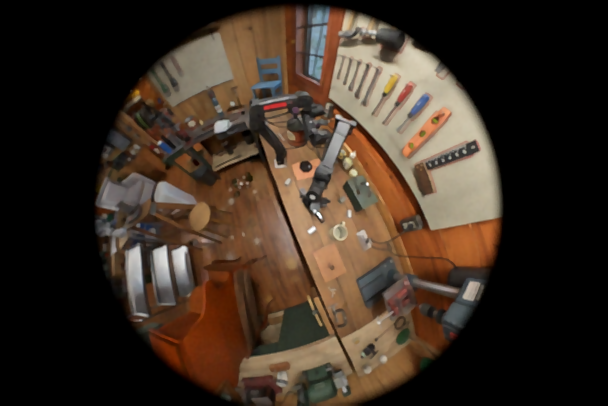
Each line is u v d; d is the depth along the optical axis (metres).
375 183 0.636
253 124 0.389
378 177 0.594
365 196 0.599
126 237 0.688
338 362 0.413
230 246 1.412
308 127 0.470
